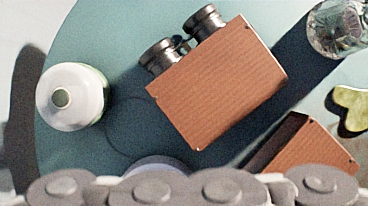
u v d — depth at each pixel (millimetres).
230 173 63
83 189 62
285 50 355
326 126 361
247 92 297
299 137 299
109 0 357
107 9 358
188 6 355
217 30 293
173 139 369
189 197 57
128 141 372
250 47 293
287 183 58
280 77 295
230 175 62
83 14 360
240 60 295
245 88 297
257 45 293
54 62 366
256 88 297
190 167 372
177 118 302
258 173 308
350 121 353
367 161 363
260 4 351
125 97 367
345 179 58
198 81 298
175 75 297
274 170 303
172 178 63
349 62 353
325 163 301
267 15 352
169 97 300
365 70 353
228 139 367
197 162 371
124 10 358
